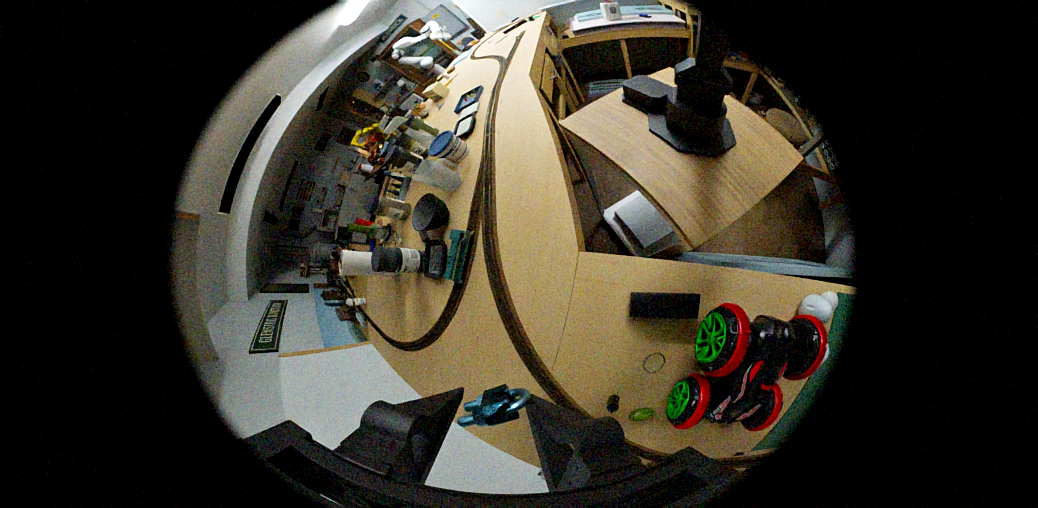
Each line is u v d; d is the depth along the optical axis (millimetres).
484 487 194
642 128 270
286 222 2319
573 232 322
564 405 287
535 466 287
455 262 410
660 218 836
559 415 64
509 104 432
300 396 277
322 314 1019
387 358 741
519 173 391
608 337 273
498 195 417
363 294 939
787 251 431
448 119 608
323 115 1929
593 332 288
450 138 418
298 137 1331
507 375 369
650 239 867
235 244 492
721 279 182
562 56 756
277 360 370
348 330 949
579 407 273
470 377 428
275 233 1877
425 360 542
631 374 240
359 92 1792
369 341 886
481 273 425
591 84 1180
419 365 566
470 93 554
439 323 489
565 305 319
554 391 303
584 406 270
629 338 254
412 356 591
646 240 879
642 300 232
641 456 164
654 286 244
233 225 451
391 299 686
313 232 2946
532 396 94
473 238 440
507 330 371
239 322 363
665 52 520
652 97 206
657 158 261
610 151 313
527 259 366
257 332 413
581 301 305
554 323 327
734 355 95
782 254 463
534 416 80
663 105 219
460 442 370
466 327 441
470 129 477
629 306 262
